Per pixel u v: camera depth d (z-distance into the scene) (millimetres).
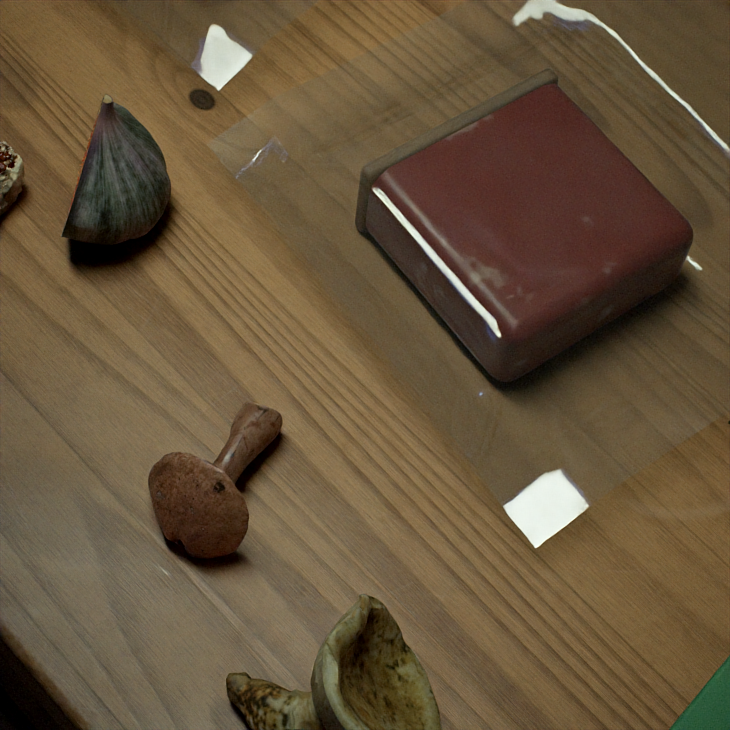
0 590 517
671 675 521
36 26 644
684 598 536
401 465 553
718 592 538
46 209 597
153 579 523
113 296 580
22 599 516
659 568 541
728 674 447
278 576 528
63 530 530
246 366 569
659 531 548
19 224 593
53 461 543
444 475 553
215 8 657
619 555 542
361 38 655
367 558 534
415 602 527
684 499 556
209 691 505
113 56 639
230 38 649
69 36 643
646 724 512
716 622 532
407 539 539
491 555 538
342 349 576
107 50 640
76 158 611
